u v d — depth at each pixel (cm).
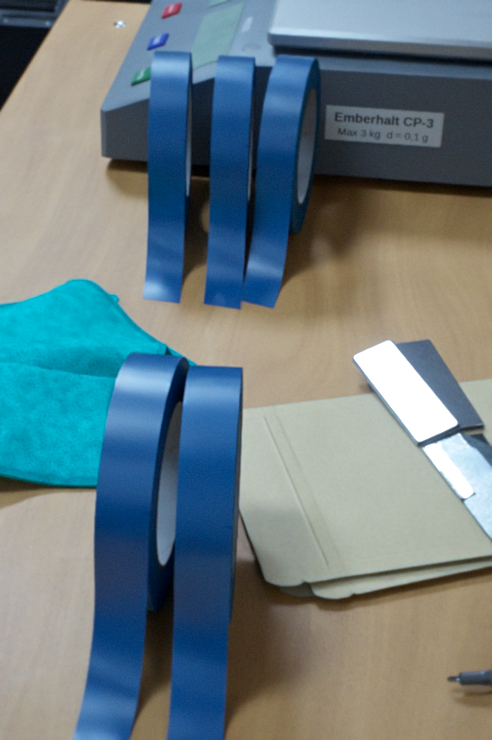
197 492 52.8
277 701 55.4
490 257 84.7
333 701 55.5
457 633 58.7
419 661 57.4
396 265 83.6
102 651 55.2
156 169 80.5
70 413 67.9
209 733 53.7
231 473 52.8
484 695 56.0
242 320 78.2
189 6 102.2
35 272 81.8
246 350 75.7
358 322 78.3
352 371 74.4
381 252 84.8
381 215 88.7
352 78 87.6
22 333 72.7
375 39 87.4
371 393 72.8
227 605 53.9
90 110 100.4
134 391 54.8
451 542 62.3
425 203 90.1
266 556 61.4
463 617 59.5
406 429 68.5
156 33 99.8
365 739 54.0
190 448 53.2
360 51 88.1
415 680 56.5
